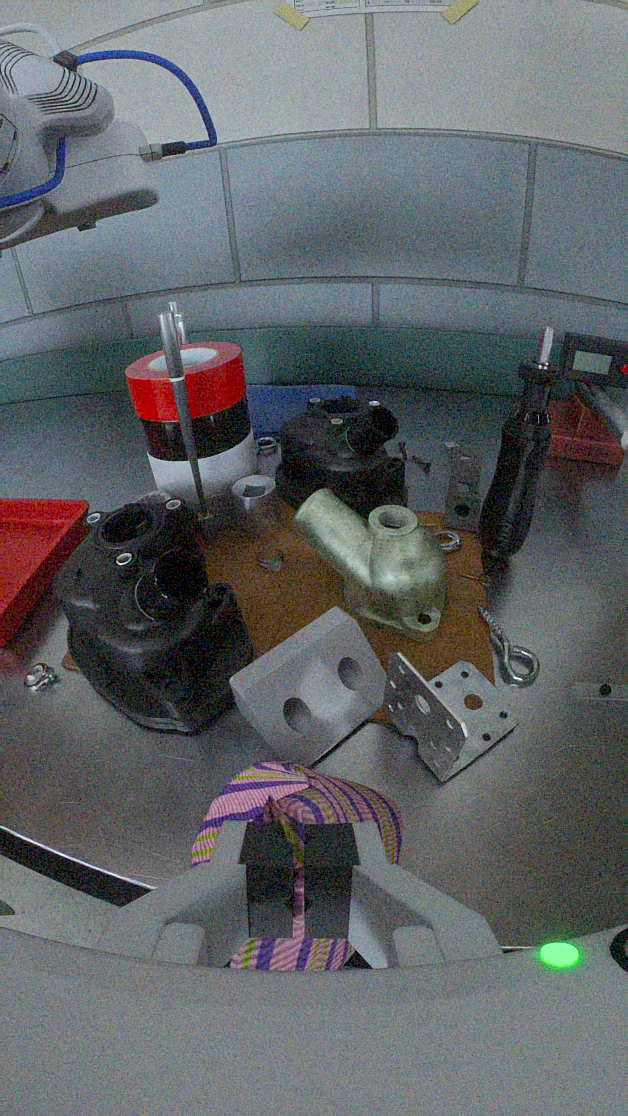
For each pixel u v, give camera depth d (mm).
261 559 350
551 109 338
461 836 202
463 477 413
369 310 582
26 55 119
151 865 198
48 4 287
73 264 585
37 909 803
